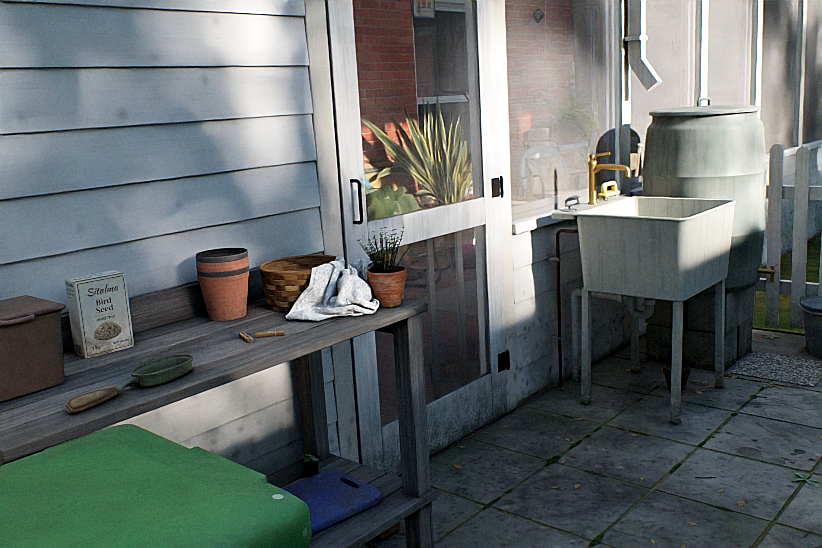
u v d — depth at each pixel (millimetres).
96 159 2034
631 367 3991
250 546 969
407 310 2187
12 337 1637
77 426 1498
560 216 3500
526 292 3616
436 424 3183
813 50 6759
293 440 2622
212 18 2259
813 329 4040
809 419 3322
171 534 957
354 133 2699
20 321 1607
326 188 2635
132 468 1132
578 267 3959
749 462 2980
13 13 1855
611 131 4180
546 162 3727
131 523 979
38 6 1897
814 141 6981
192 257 2274
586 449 3168
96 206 2047
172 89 2181
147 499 1038
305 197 2572
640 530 2565
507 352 3503
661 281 3272
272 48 2422
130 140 2102
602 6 3995
